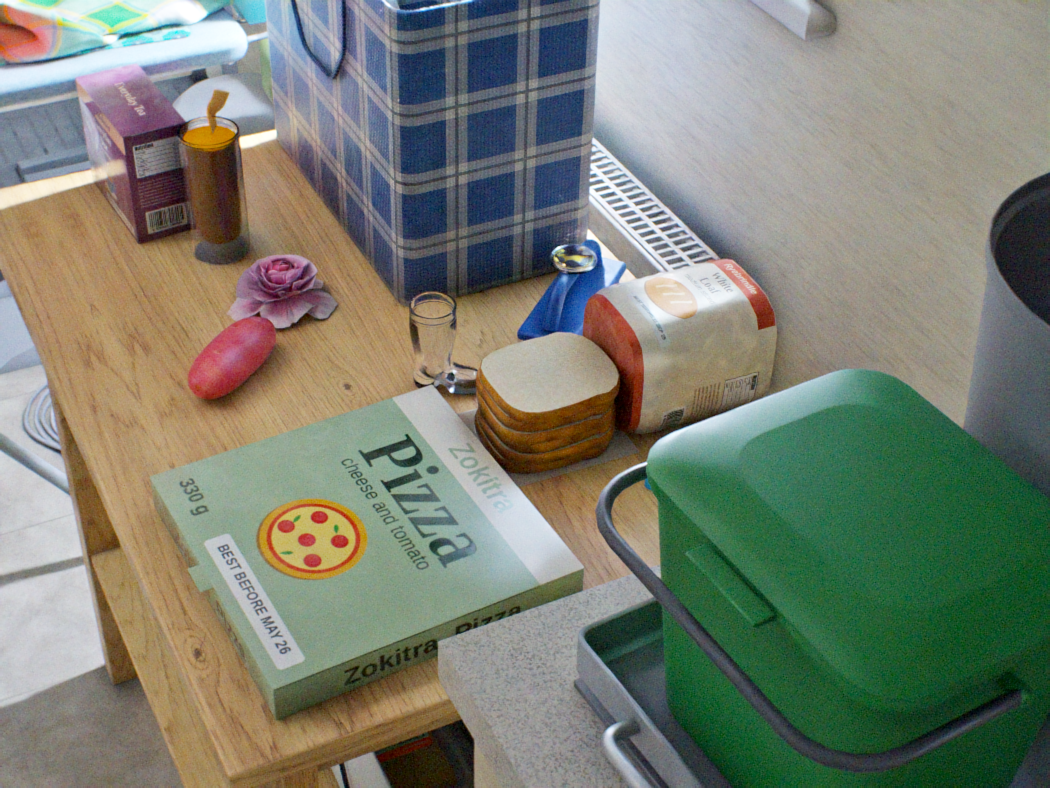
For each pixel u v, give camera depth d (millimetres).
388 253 1655
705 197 1827
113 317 1645
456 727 1884
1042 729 1001
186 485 1395
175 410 1531
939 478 874
